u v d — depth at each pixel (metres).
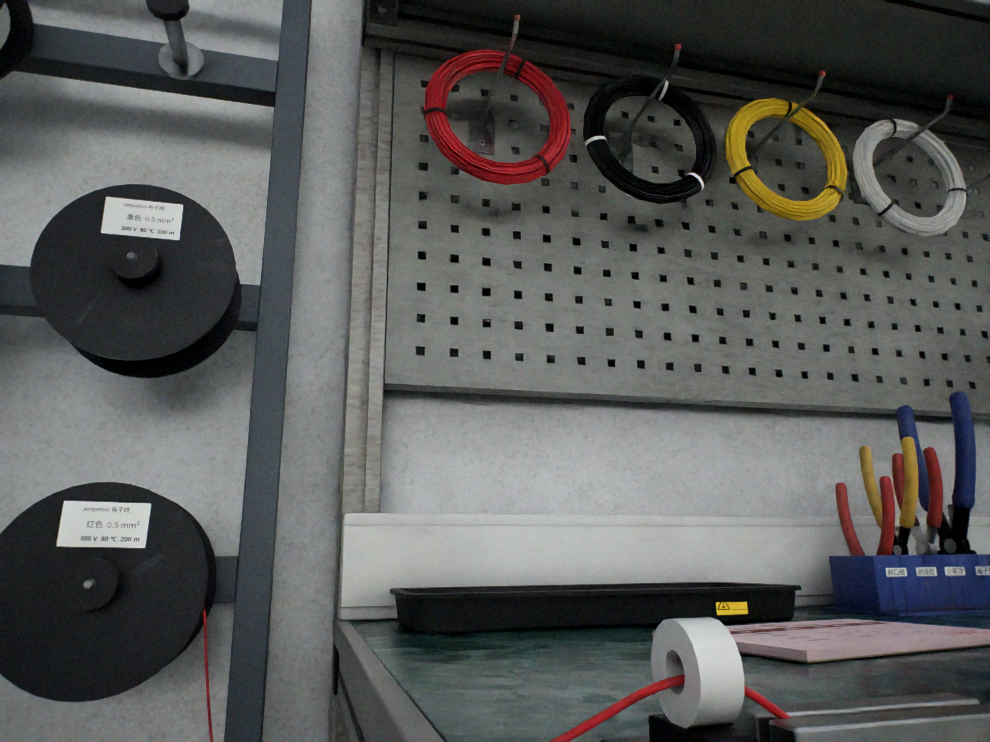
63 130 0.815
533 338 0.834
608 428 0.892
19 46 0.698
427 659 0.408
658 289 0.894
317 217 0.866
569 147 0.914
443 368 0.797
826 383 0.922
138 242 0.600
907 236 1.022
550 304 0.851
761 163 0.988
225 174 0.850
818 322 0.944
